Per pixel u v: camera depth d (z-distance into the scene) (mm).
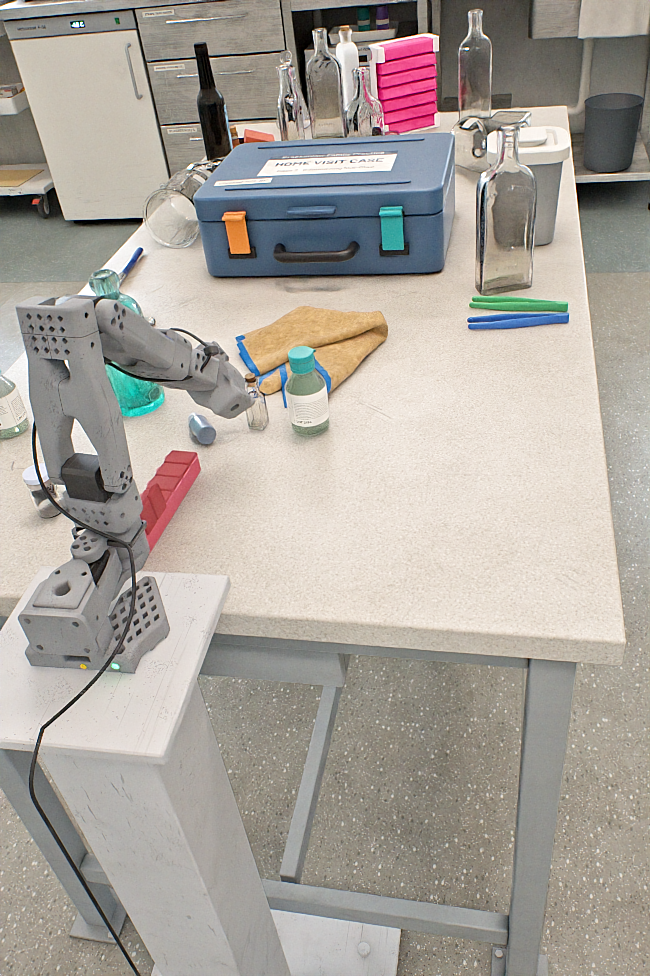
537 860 926
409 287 1163
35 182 3933
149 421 960
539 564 714
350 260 1191
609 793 1392
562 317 1032
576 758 1449
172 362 665
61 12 3220
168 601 672
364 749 1508
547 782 828
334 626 693
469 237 1278
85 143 3564
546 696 745
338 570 735
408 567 728
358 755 1500
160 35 3218
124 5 3161
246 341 1053
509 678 1597
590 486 788
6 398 933
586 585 690
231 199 1168
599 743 1467
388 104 1685
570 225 1273
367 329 1031
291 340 1036
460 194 1425
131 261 1315
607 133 3151
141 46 3285
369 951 1219
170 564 764
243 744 1544
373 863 1341
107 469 595
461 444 862
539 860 925
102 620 606
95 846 748
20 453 936
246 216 1175
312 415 882
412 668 1640
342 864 1345
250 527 793
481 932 1082
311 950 1235
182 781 699
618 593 680
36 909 1340
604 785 1404
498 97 3403
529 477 808
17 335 3005
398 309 1114
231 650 839
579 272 1144
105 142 3544
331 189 1148
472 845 1347
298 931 1258
